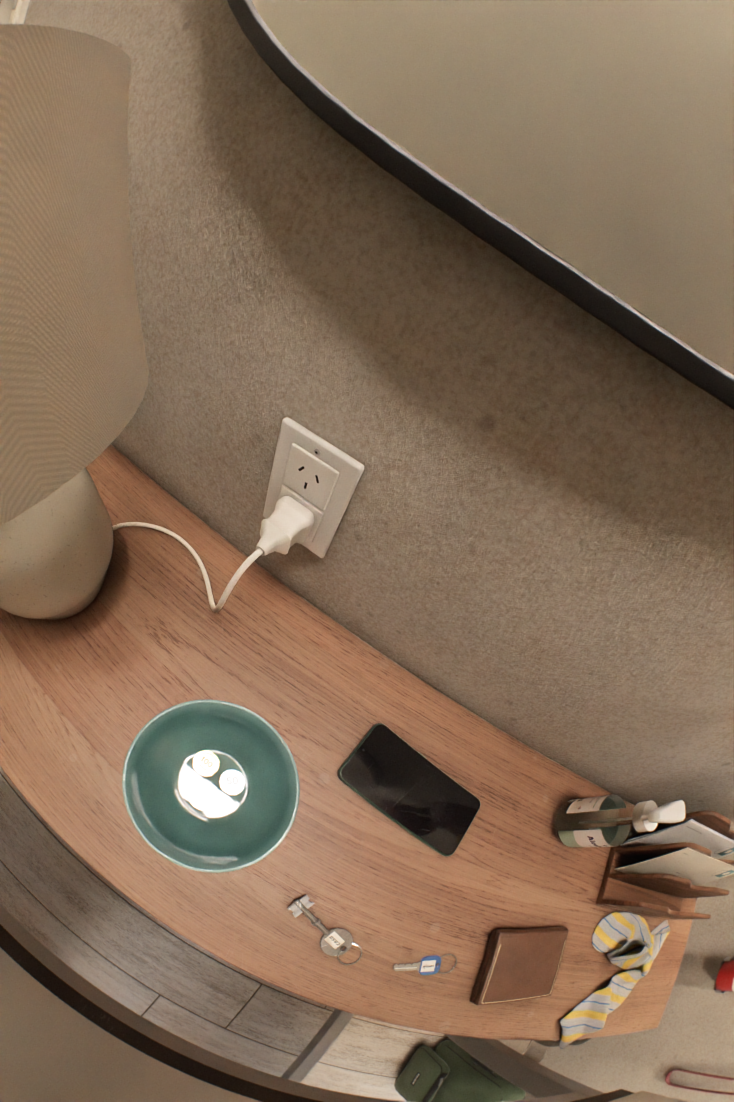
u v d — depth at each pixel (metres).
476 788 0.330
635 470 0.163
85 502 0.252
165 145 0.157
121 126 0.080
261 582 0.410
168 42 0.090
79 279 0.104
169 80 0.116
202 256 0.213
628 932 0.207
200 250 0.210
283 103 0.119
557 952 0.196
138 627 0.331
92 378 0.138
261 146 0.143
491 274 0.146
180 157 0.162
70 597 0.258
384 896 0.239
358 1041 0.397
